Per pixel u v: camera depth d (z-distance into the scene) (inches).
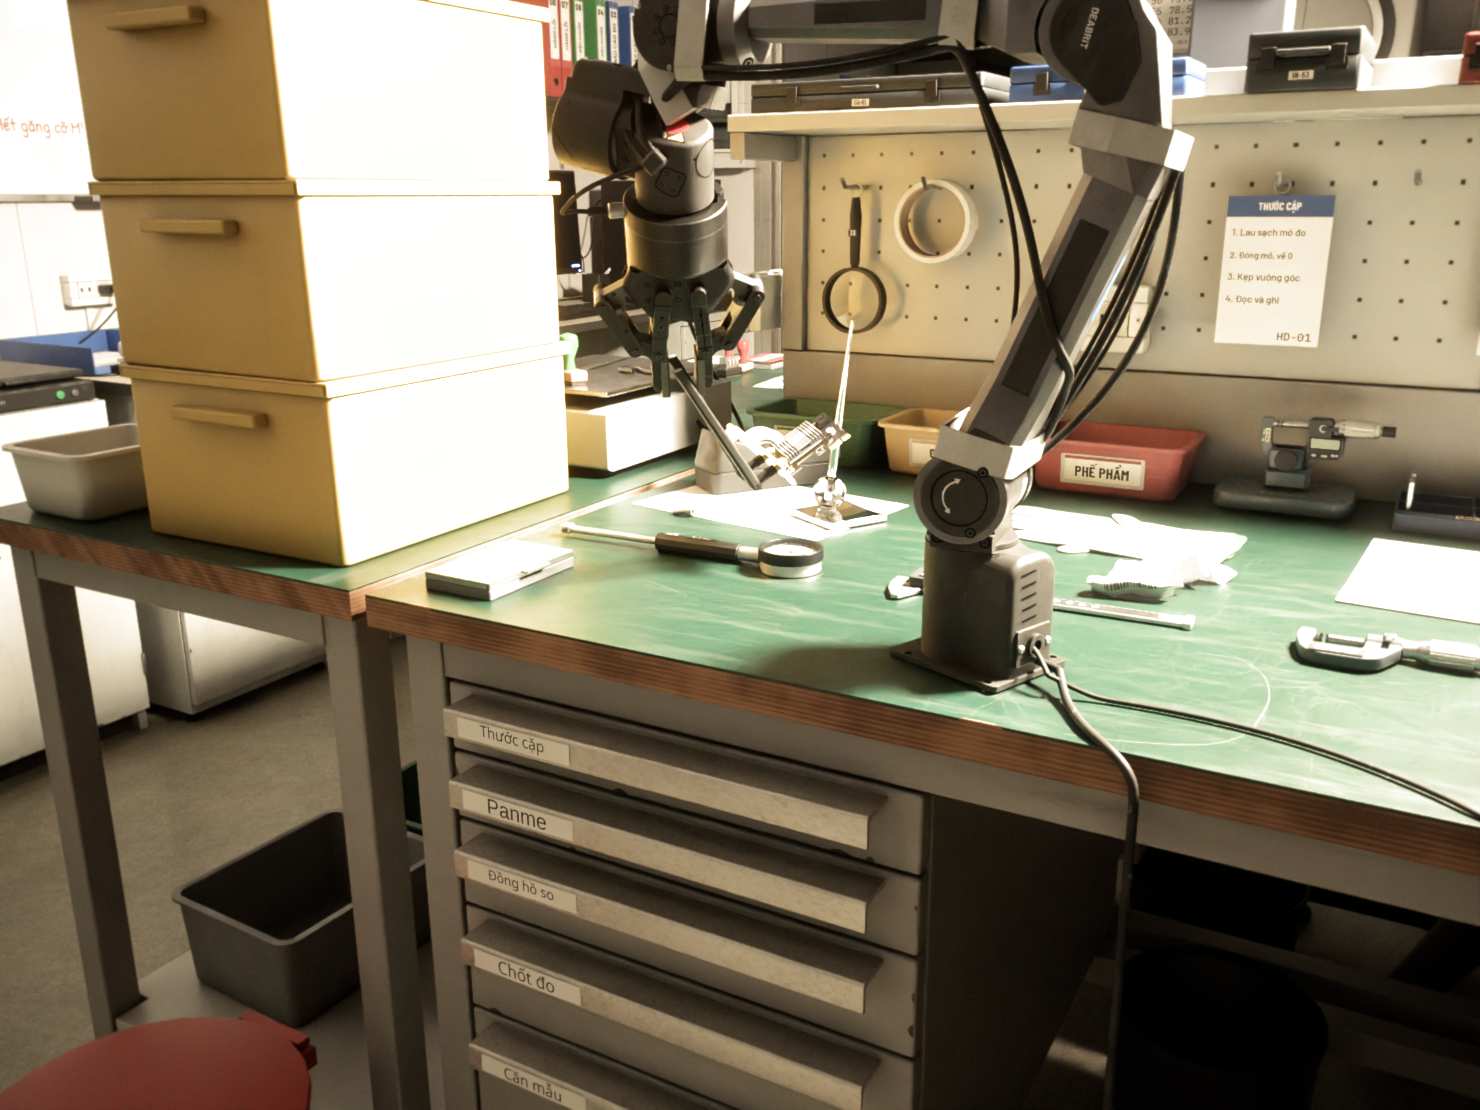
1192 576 39.83
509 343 48.39
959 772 31.32
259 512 43.60
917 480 31.56
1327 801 26.22
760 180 171.41
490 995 42.60
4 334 109.71
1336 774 27.09
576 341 56.29
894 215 58.18
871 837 33.22
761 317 60.90
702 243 34.32
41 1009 69.08
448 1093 44.95
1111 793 29.43
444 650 39.52
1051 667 31.67
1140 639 35.27
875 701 31.12
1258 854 28.03
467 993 43.13
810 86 53.18
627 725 36.60
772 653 34.32
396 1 41.35
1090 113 27.71
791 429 57.98
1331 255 49.60
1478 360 48.00
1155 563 39.24
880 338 60.02
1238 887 71.67
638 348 37.55
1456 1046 53.81
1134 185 28.23
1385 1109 61.10
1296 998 53.95
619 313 36.59
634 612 37.73
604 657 35.22
